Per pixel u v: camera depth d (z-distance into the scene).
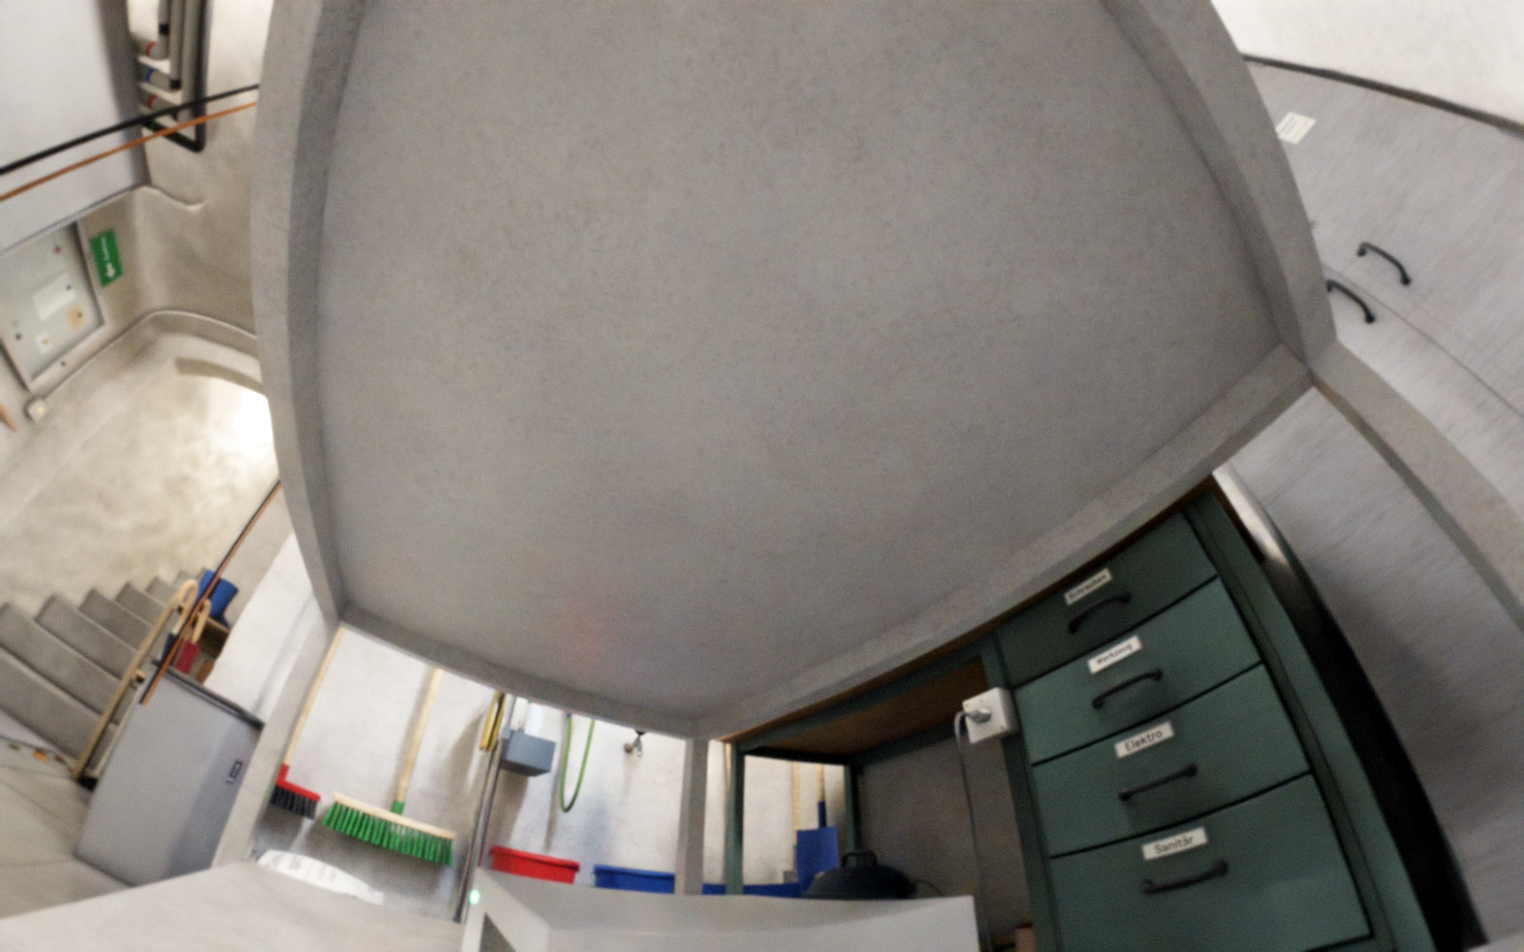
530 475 0.488
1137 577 0.669
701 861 0.821
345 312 0.353
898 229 0.321
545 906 0.218
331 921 0.316
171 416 1.810
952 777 1.314
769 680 0.855
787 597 0.640
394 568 0.644
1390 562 0.373
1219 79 0.188
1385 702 0.309
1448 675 0.247
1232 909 0.292
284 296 0.290
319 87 0.207
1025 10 0.216
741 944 0.202
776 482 0.489
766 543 0.557
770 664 0.801
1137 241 0.310
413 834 1.040
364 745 1.127
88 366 1.210
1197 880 0.334
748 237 0.327
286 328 0.310
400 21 0.210
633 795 1.546
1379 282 0.468
